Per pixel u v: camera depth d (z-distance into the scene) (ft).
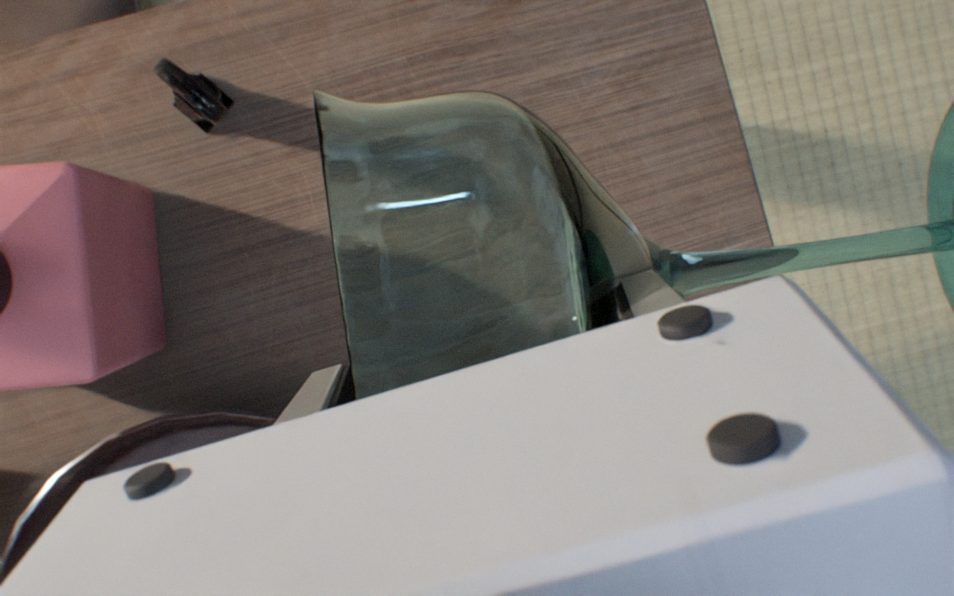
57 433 1.511
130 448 1.424
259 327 1.537
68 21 2.353
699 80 1.595
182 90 1.339
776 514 0.245
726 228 1.609
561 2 1.567
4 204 1.086
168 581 0.310
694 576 0.250
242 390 1.538
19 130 1.488
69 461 1.515
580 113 1.577
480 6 1.553
